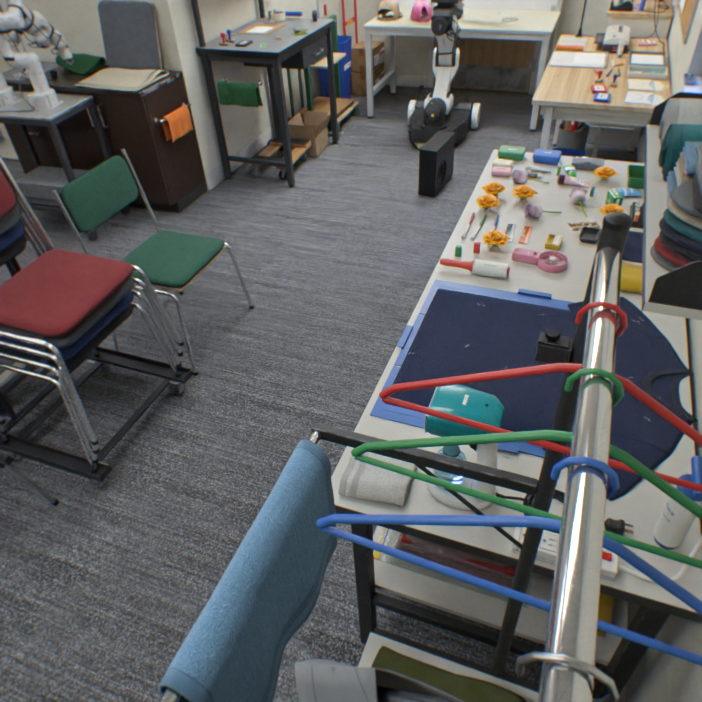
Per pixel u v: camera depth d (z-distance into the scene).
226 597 0.738
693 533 1.169
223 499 2.197
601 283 0.540
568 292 1.808
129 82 3.543
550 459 0.801
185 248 2.727
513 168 2.512
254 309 3.110
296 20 4.295
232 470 2.299
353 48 5.480
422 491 1.274
